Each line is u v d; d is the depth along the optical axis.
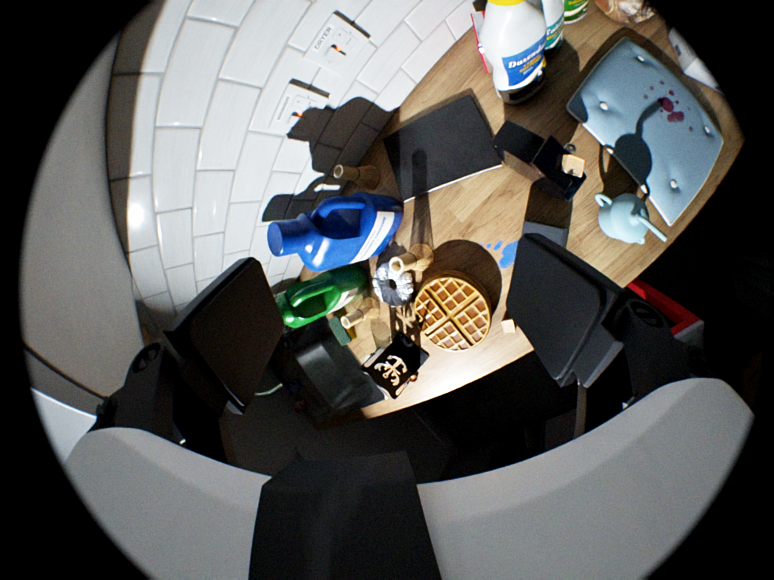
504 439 1.505
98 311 0.073
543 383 1.227
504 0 0.075
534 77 0.202
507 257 0.387
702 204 0.113
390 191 0.481
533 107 0.265
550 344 0.051
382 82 0.311
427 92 0.356
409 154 0.418
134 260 0.210
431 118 0.366
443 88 0.336
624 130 0.166
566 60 0.182
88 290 0.059
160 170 0.165
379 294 0.553
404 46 0.247
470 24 0.229
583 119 0.212
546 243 0.053
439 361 0.541
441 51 0.288
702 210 0.355
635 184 0.206
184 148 0.176
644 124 0.135
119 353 0.098
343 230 0.373
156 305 0.317
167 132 0.135
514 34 0.119
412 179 0.434
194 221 0.286
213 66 0.114
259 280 0.062
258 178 0.334
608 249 0.272
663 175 0.147
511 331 0.410
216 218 0.325
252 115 0.223
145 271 0.246
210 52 0.094
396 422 1.652
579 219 0.291
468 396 1.592
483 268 0.420
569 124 0.242
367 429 1.469
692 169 0.099
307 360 1.039
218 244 0.377
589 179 0.258
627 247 0.248
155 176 0.164
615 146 0.194
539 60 0.167
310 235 0.320
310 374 1.005
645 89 0.100
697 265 0.454
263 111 0.229
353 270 0.556
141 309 0.283
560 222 0.313
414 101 0.378
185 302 0.401
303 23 0.133
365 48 0.222
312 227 0.318
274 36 0.130
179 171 0.195
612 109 0.165
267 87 0.198
